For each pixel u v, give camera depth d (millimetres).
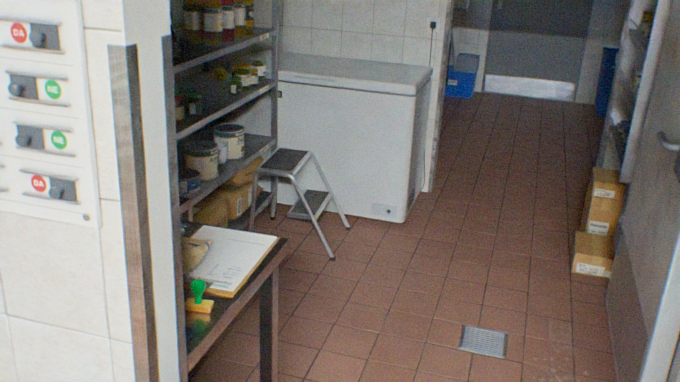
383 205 3943
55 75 946
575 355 2872
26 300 1140
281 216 4065
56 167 1002
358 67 4022
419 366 2751
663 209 2328
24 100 967
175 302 1168
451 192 4555
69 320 1127
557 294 3345
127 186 994
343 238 3825
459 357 2821
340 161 3925
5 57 959
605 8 6702
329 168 3961
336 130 3864
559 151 5513
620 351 2693
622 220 3181
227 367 2687
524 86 7190
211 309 1445
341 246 3727
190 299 1459
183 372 1240
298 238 3795
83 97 945
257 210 3656
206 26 3091
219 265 1628
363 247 3729
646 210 2619
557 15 6852
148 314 1083
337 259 3581
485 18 7061
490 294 3316
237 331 2925
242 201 3669
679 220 2084
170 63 1032
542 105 6929
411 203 4124
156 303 1105
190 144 3271
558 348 2914
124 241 1032
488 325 3057
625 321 2686
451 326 3035
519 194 4578
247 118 4001
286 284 3316
